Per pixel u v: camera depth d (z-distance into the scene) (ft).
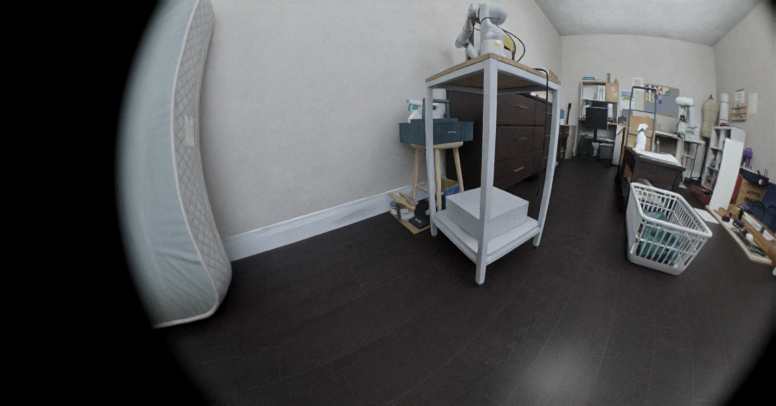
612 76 8.814
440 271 2.229
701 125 5.060
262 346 0.545
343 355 0.909
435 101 3.267
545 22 8.094
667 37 5.052
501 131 3.658
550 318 1.457
